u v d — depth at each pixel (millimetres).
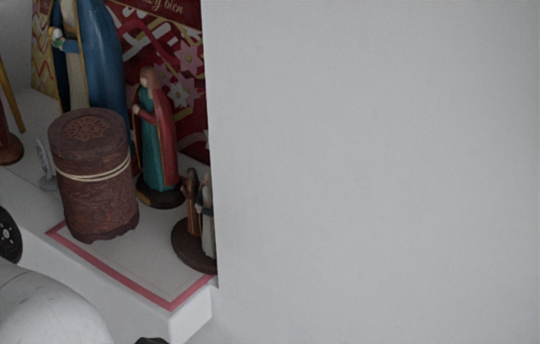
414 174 618
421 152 602
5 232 827
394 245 673
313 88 638
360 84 605
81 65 960
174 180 980
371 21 568
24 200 1012
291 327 834
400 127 602
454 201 606
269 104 680
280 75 654
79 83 979
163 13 1000
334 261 733
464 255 628
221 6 655
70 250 936
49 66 1191
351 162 654
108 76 946
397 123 602
